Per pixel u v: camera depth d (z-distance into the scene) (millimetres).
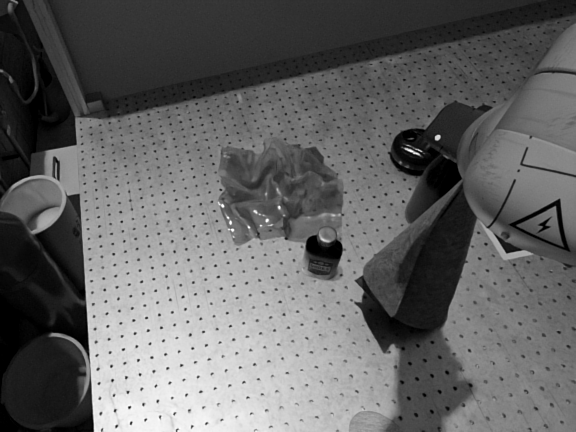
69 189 1693
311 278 894
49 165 1771
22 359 1467
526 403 732
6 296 1255
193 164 1088
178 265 947
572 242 171
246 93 1193
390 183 987
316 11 1138
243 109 1164
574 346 767
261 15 1121
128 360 854
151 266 955
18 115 2126
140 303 913
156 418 793
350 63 1203
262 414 774
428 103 1094
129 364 850
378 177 1000
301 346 826
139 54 1152
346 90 1152
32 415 1452
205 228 987
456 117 393
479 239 892
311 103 1144
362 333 824
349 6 1143
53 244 1452
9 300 1282
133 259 969
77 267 1615
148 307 906
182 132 1148
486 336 794
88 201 1069
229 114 1160
